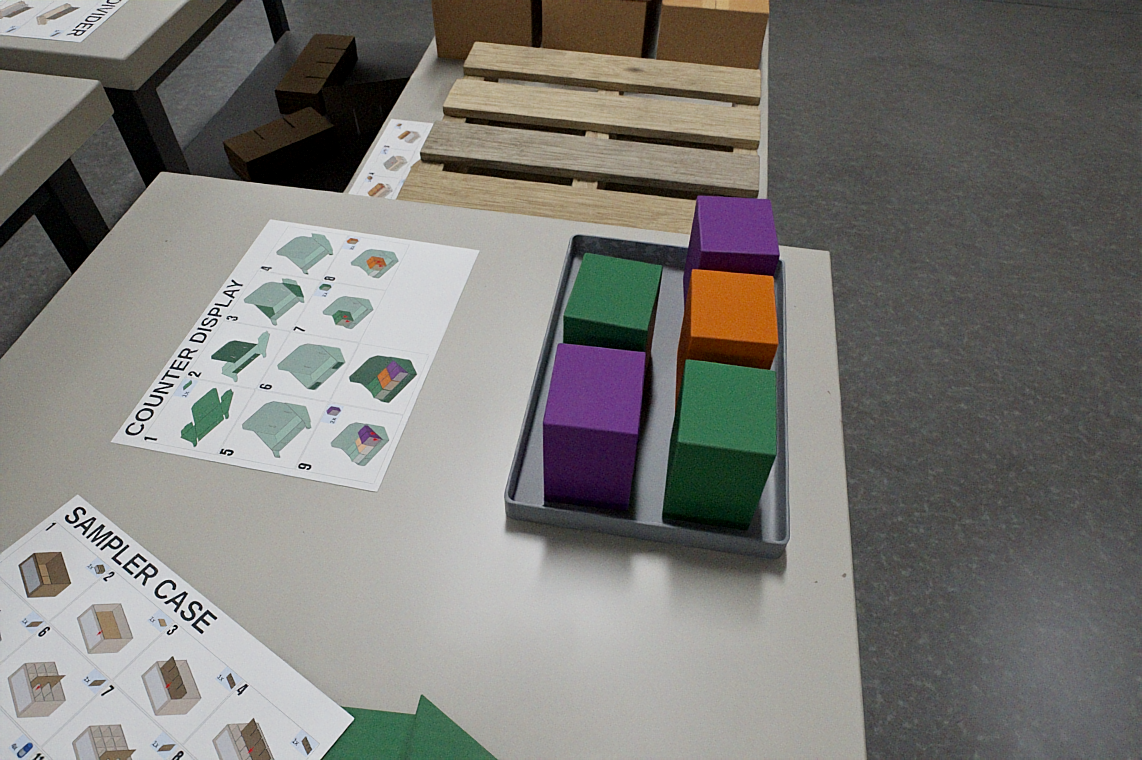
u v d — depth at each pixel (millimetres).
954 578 1416
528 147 1186
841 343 1787
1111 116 2436
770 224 633
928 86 2531
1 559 537
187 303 701
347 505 571
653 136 1235
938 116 2416
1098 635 1352
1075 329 1831
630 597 529
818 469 599
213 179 819
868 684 1290
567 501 567
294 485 581
